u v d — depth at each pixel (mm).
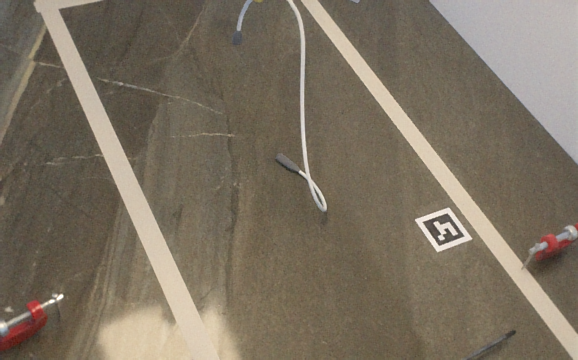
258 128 1185
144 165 1111
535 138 1243
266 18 1361
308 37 1341
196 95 1216
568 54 1164
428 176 1162
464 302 1022
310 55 1311
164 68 1247
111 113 1169
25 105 1159
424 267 1052
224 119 1189
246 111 1206
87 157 1108
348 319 985
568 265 1083
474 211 1127
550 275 1068
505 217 1127
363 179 1142
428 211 1117
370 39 1357
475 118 1257
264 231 1059
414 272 1044
